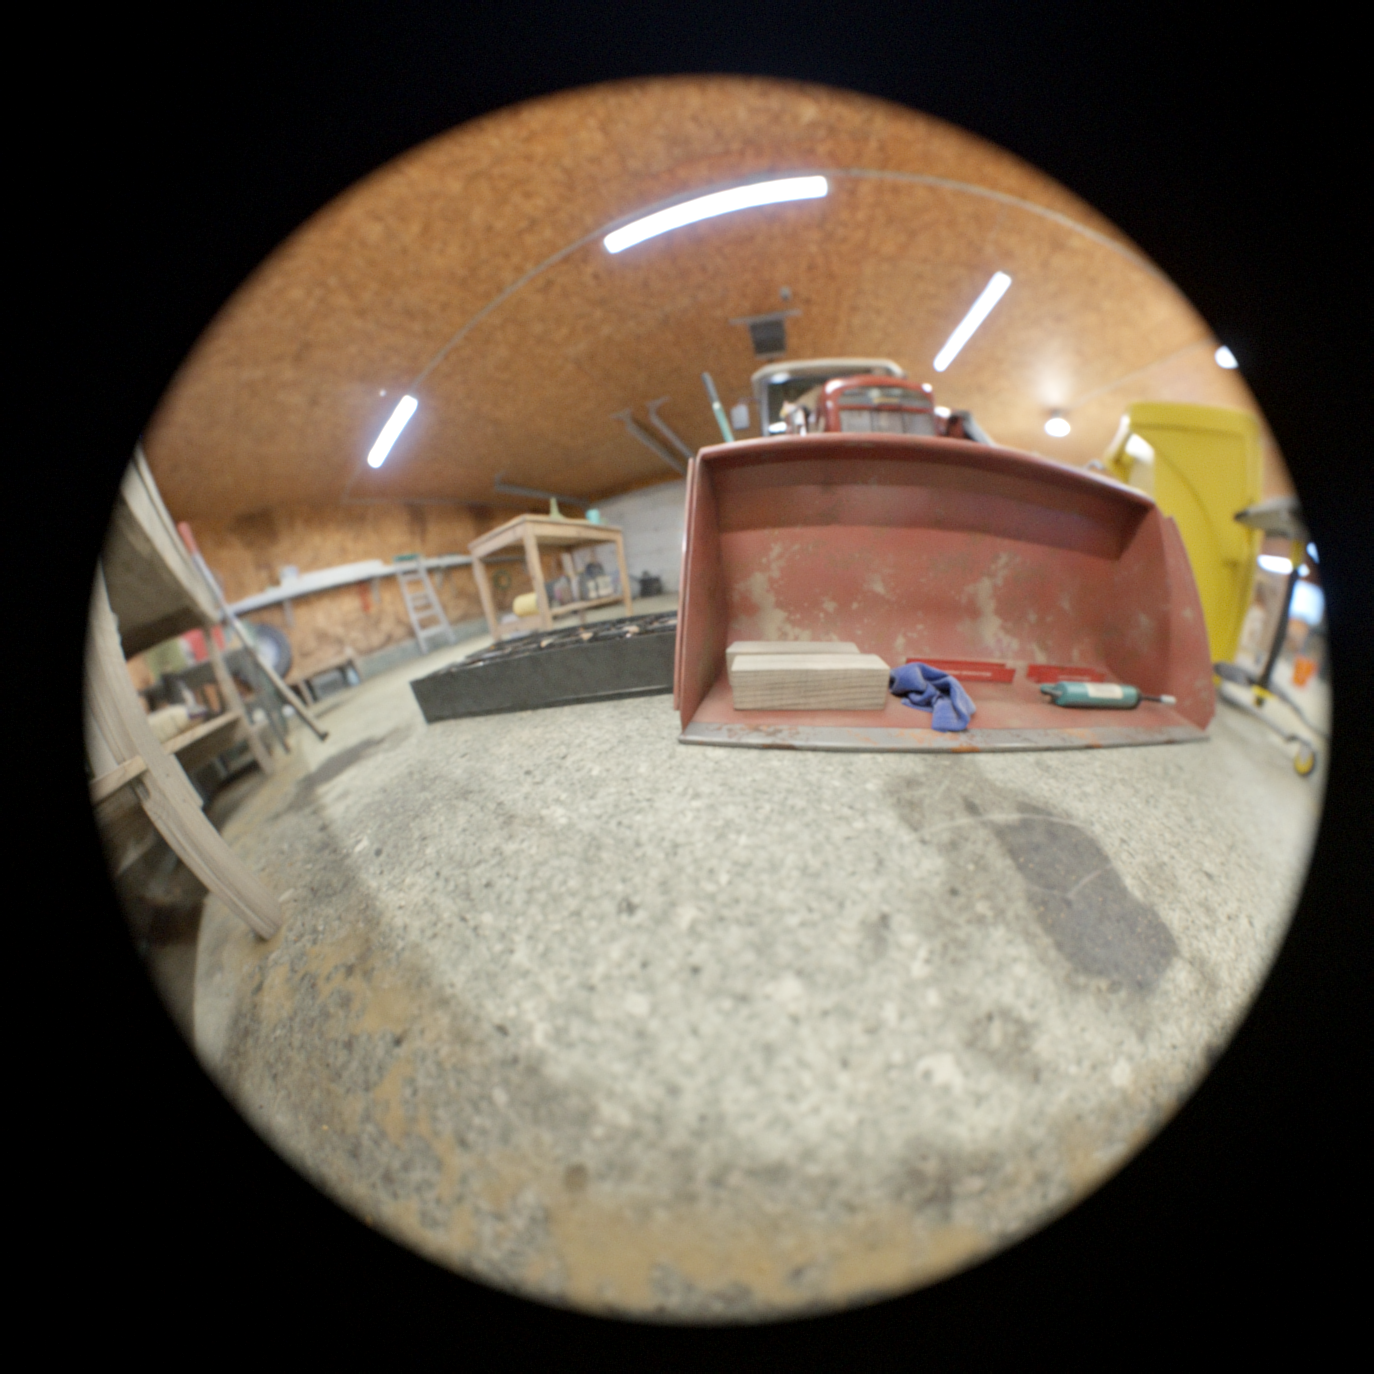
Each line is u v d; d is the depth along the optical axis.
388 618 2.755
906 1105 0.062
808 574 0.734
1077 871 0.146
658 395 2.263
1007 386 1.211
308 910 0.139
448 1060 0.082
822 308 1.037
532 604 1.381
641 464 4.206
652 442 3.146
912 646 0.698
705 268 0.746
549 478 3.896
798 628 0.798
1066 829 0.191
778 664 0.521
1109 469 0.554
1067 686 0.364
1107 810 0.179
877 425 0.809
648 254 0.604
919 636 0.696
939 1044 0.089
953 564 0.598
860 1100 0.074
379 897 0.199
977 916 0.162
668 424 2.956
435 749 0.556
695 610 0.555
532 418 2.128
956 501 0.522
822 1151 0.051
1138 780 0.181
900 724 0.441
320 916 0.141
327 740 0.686
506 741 0.567
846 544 0.669
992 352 0.904
